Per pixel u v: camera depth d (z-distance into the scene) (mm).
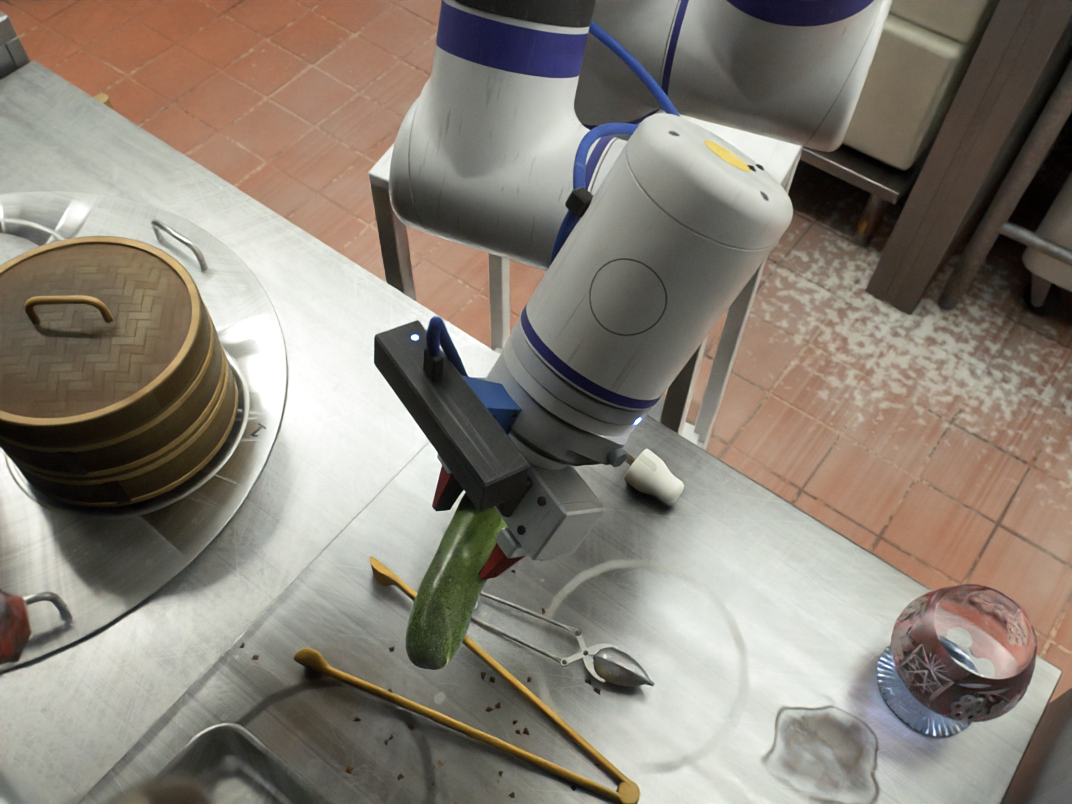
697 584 867
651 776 779
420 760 781
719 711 808
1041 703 821
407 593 838
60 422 835
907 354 2094
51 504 956
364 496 973
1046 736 816
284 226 1166
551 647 832
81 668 876
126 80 2496
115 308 896
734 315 1442
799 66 895
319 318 1093
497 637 836
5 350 869
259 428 1008
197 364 899
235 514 960
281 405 1025
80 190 1187
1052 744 788
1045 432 1995
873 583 873
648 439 948
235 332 1074
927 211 1955
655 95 725
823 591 867
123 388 856
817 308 2156
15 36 1286
